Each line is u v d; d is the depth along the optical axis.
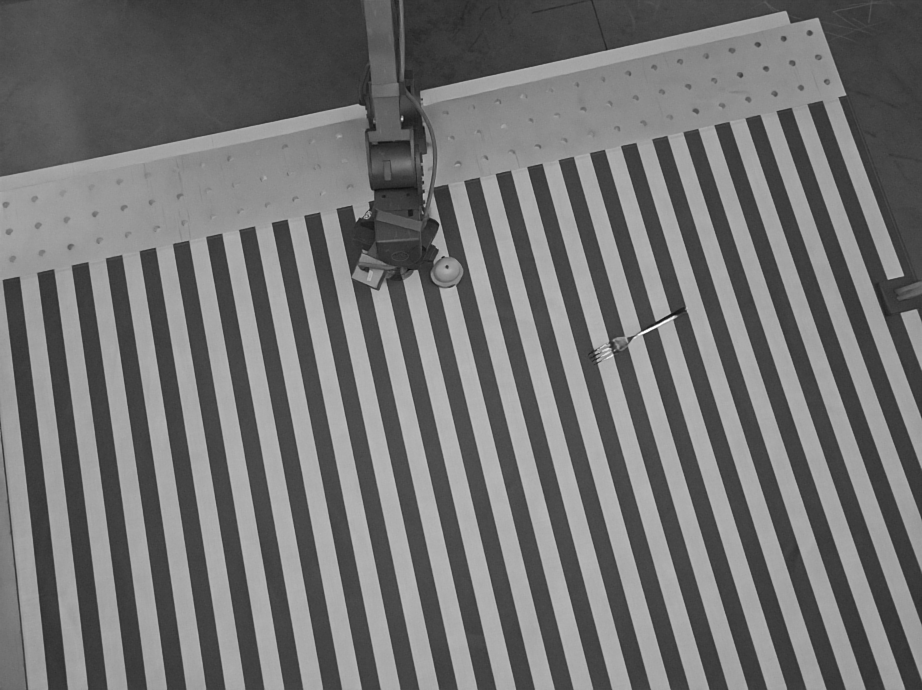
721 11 1.964
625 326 1.061
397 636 0.976
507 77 1.144
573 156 1.115
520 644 0.974
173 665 0.968
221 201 1.098
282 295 1.069
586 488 1.015
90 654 0.971
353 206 1.097
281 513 1.007
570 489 1.015
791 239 1.089
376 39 0.731
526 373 1.047
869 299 1.071
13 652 0.972
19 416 1.032
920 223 1.847
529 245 1.086
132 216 1.093
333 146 1.117
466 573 0.992
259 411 1.035
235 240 1.085
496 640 0.975
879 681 0.968
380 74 0.748
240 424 1.031
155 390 1.040
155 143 1.883
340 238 1.087
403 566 0.993
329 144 1.118
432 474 1.018
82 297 1.067
